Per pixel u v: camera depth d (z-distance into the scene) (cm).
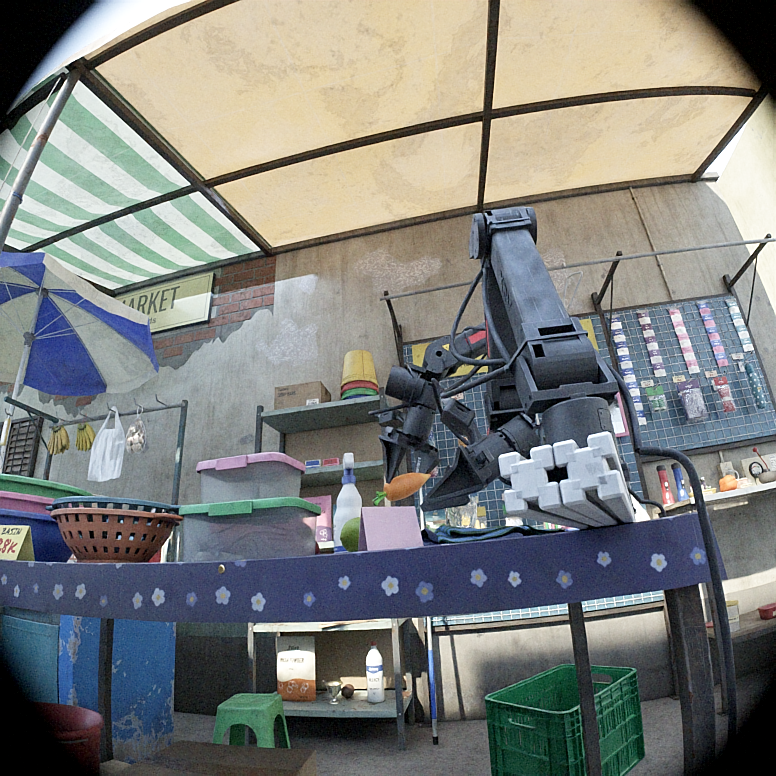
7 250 241.1
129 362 284.3
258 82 167.1
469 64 177.3
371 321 286.4
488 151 230.7
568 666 164.8
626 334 243.7
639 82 187.9
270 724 152.6
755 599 186.9
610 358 241.5
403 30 152.5
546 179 269.1
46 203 208.7
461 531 64.2
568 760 108.0
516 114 207.8
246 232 283.5
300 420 247.7
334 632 222.7
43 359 276.4
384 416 88.1
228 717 151.6
